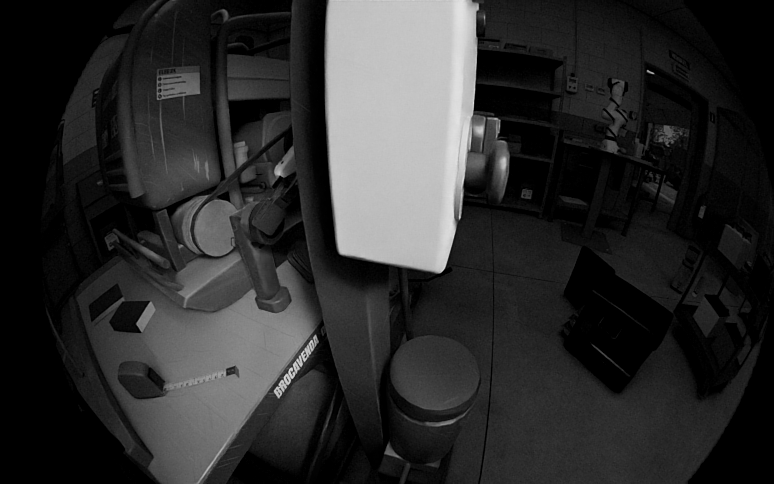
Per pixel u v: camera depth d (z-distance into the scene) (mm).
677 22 854
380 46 93
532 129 2596
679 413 548
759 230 1210
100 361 187
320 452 543
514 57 2124
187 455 150
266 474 537
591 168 2112
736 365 407
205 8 215
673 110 3750
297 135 172
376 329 268
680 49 1245
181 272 343
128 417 144
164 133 251
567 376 915
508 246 1983
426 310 1321
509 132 2695
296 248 541
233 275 384
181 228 320
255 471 535
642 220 2843
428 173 115
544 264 1748
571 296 1336
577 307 1277
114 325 255
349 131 116
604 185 1883
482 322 1243
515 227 2330
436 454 335
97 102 184
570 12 1753
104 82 175
